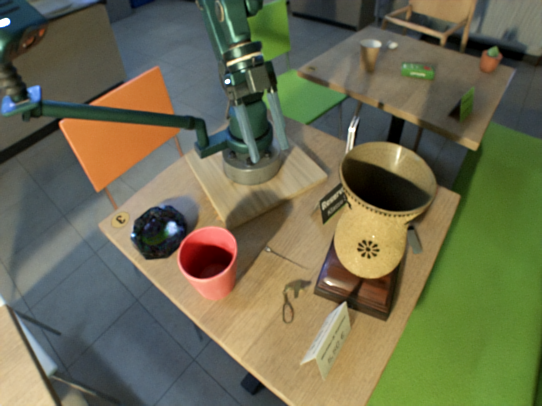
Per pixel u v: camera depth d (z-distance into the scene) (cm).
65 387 117.9
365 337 54.0
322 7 339.3
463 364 74.9
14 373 51.9
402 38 136.3
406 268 62.2
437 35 143.5
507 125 215.2
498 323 80.8
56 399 49.8
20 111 43.9
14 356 53.8
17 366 52.7
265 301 59.6
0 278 152.4
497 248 96.2
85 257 159.0
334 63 120.6
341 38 321.9
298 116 148.4
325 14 342.1
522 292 86.0
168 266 65.4
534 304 83.5
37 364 53.3
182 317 136.6
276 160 76.2
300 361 52.1
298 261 64.8
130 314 138.0
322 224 70.5
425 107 99.0
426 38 319.9
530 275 89.3
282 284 61.7
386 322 55.5
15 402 48.9
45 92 217.6
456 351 77.1
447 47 304.3
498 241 97.9
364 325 55.4
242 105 53.3
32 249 163.7
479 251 96.0
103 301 142.5
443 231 67.4
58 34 208.6
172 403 113.9
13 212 183.0
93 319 136.7
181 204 76.5
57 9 177.5
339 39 320.2
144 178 195.5
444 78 111.4
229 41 50.3
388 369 75.9
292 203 74.9
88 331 133.1
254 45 49.4
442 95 103.6
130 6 416.1
